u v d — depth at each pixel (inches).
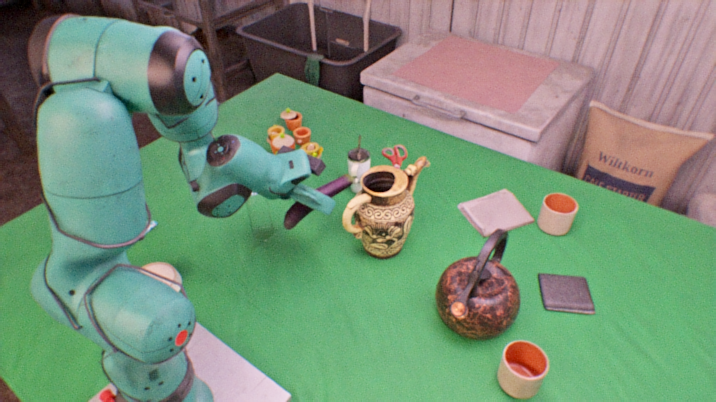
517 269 45.83
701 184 79.99
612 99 81.36
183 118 29.34
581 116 86.22
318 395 37.27
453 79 75.80
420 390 37.28
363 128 64.79
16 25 191.34
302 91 72.89
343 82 90.13
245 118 67.73
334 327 41.76
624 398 36.30
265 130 65.27
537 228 49.76
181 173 58.81
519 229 49.74
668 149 70.92
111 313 24.56
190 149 38.49
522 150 68.03
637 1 71.66
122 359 25.66
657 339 39.86
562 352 39.26
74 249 23.21
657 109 77.76
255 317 42.83
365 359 39.40
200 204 37.09
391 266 46.65
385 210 42.70
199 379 35.70
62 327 42.79
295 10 110.27
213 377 37.97
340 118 66.85
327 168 58.53
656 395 36.39
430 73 77.55
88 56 22.46
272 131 62.86
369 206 43.12
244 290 45.11
